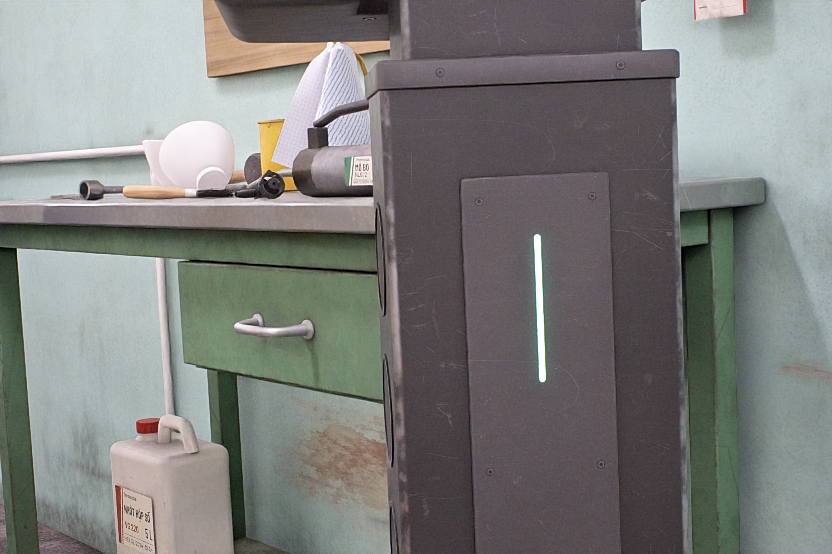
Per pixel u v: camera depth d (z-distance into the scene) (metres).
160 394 2.582
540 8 0.708
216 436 2.286
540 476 0.714
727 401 1.423
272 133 1.794
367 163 1.320
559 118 0.699
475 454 0.709
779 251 1.406
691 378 1.434
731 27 1.427
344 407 2.083
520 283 0.703
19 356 2.028
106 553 2.859
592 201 0.702
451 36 0.705
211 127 1.740
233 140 2.271
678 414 0.720
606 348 0.711
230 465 2.286
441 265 0.700
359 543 2.087
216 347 1.483
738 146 1.435
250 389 2.308
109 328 2.736
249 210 1.348
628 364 0.715
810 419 1.396
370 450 2.038
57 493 3.043
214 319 1.481
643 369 0.716
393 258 0.698
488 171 0.698
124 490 2.050
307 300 1.327
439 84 0.689
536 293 0.704
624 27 0.713
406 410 0.706
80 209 1.671
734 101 1.433
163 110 2.459
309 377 1.338
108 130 2.650
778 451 1.432
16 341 2.023
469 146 0.696
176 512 1.972
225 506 2.028
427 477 0.710
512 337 0.705
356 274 1.257
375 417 2.019
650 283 0.712
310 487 2.185
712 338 1.406
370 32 0.912
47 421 3.049
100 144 2.685
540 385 0.709
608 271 0.707
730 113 1.439
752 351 1.447
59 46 2.795
